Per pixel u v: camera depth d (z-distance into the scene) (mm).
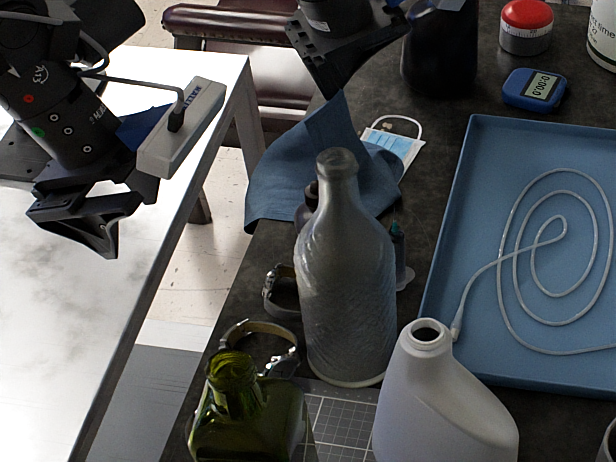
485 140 1170
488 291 1019
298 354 943
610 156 1149
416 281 1033
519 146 1162
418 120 1199
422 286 1028
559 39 1302
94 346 955
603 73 1255
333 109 1019
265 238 1075
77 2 706
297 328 994
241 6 2130
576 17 1335
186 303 2095
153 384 1599
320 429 912
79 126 730
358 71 1263
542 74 1225
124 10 736
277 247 1066
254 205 1123
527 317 996
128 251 1036
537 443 902
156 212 1073
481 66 1266
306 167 1135
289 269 1019
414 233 1077
